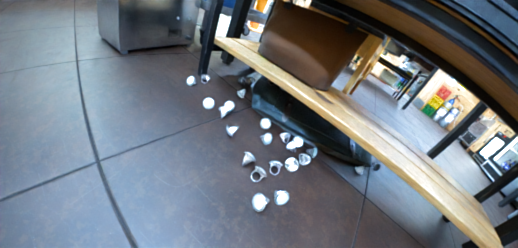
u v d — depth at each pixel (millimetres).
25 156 148
